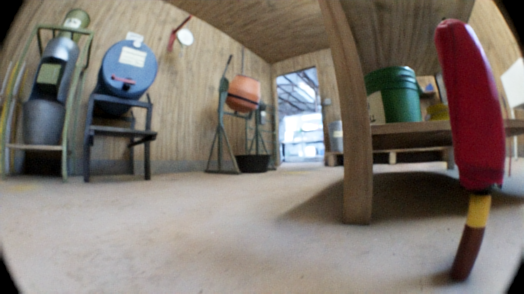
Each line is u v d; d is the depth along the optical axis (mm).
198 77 2253
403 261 144
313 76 6894
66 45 512
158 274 151
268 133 3674
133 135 906
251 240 277
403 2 397
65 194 367
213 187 885
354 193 310
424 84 2015
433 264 109
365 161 301
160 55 1739
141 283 124
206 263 196
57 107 566
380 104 498
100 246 167
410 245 173
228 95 1984
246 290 145
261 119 2433
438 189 421
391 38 681
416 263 128
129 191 634
